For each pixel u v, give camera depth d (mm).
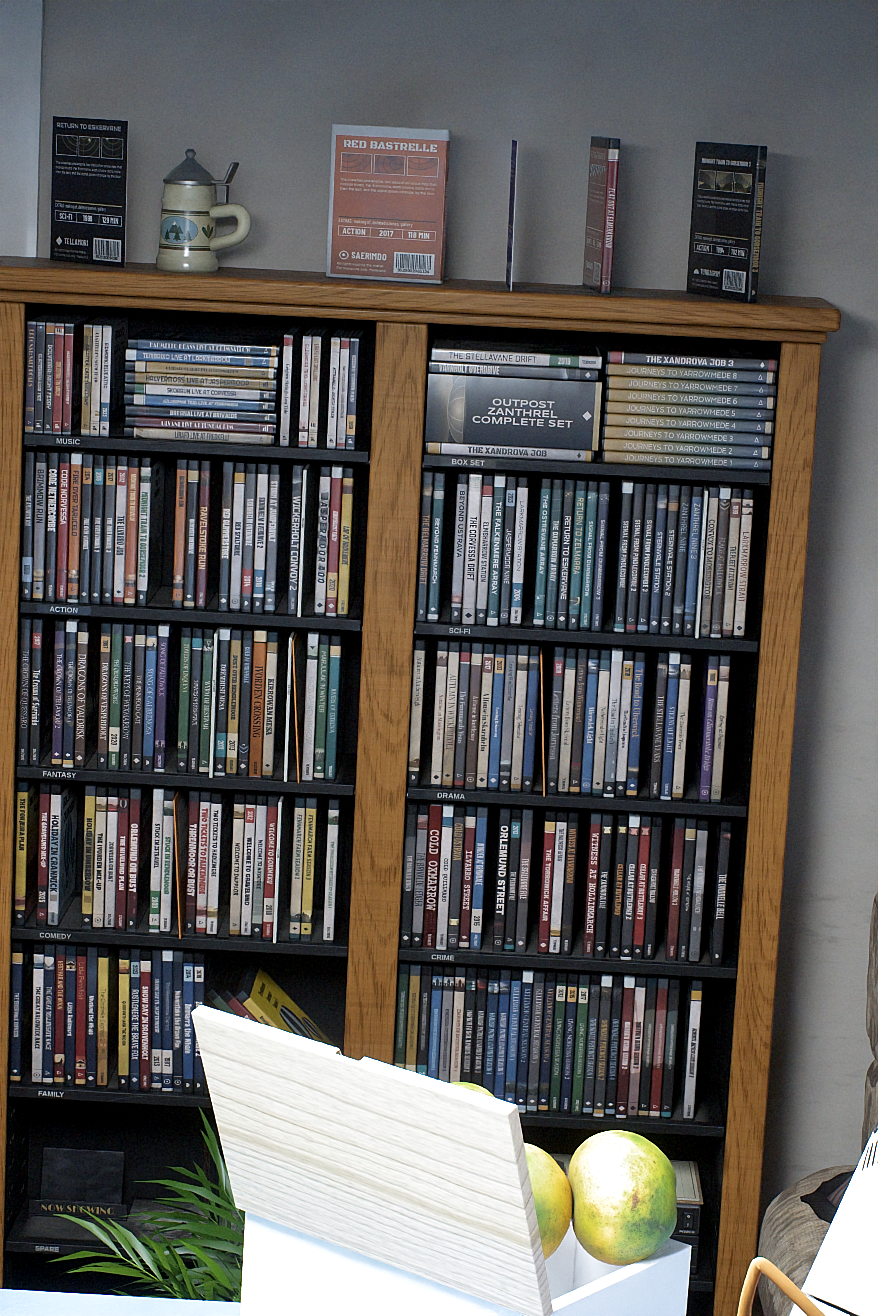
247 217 3356
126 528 3393
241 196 3515
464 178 3503
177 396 3366
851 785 3624
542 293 3305
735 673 3567
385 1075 1711
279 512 3398
